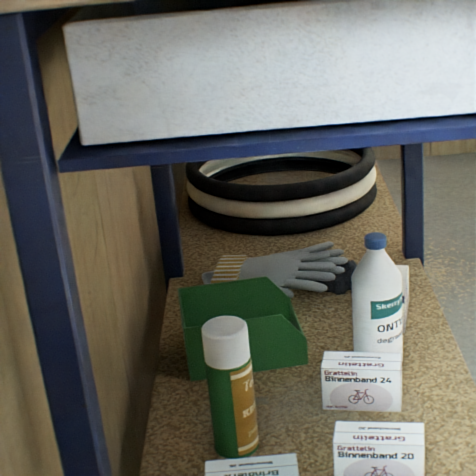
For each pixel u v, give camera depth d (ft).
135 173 5.746
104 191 4.568
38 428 2.950
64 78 3.805
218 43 2.467
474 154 9.504
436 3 2.427
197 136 2.648
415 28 2.454
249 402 4.096
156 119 2.551
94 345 3.996
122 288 4.884
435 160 9.430
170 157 2.548
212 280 5.614
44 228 2.489
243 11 2.433
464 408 4.379
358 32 2.458
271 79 2.508
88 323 3.906
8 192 2.446
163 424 4.480
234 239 6.559
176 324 5.438
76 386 2.694
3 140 2.387
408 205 5.853
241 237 6.582
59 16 2.877
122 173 5.208
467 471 3.937
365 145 2.539
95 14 2.806
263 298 5.241
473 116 2.603
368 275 4.526
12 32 2.273
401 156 5.802
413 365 4.784
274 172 7.840
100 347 4.130
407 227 5.915
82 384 2.692
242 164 7.738
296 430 4.339
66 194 3.675
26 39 2.300
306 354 4.864
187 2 3.762
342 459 3.847
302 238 6.470
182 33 2.455
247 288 5.202
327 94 2.526
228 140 2.584
